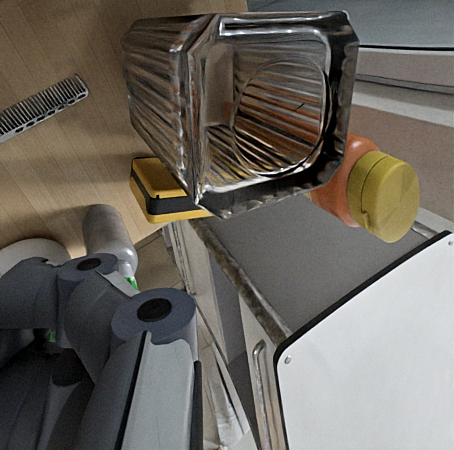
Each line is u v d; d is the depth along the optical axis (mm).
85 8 276
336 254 596
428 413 677
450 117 254
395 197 199
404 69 308
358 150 209
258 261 605
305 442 505
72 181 312
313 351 478
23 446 84
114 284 80
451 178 263
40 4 260
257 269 588
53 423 82
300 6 882
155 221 266
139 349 54
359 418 572
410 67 302
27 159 287
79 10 275
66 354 89
